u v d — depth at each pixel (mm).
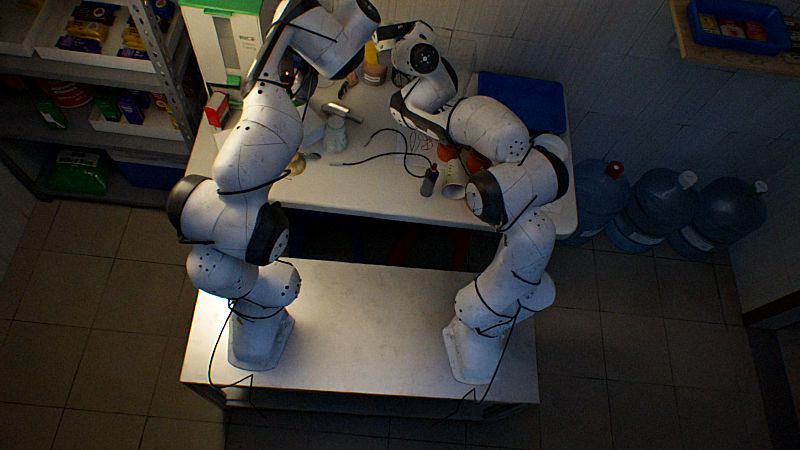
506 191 1015
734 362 2296
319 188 1592
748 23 1522
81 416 1900
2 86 1874
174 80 1507
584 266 2419
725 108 1970
